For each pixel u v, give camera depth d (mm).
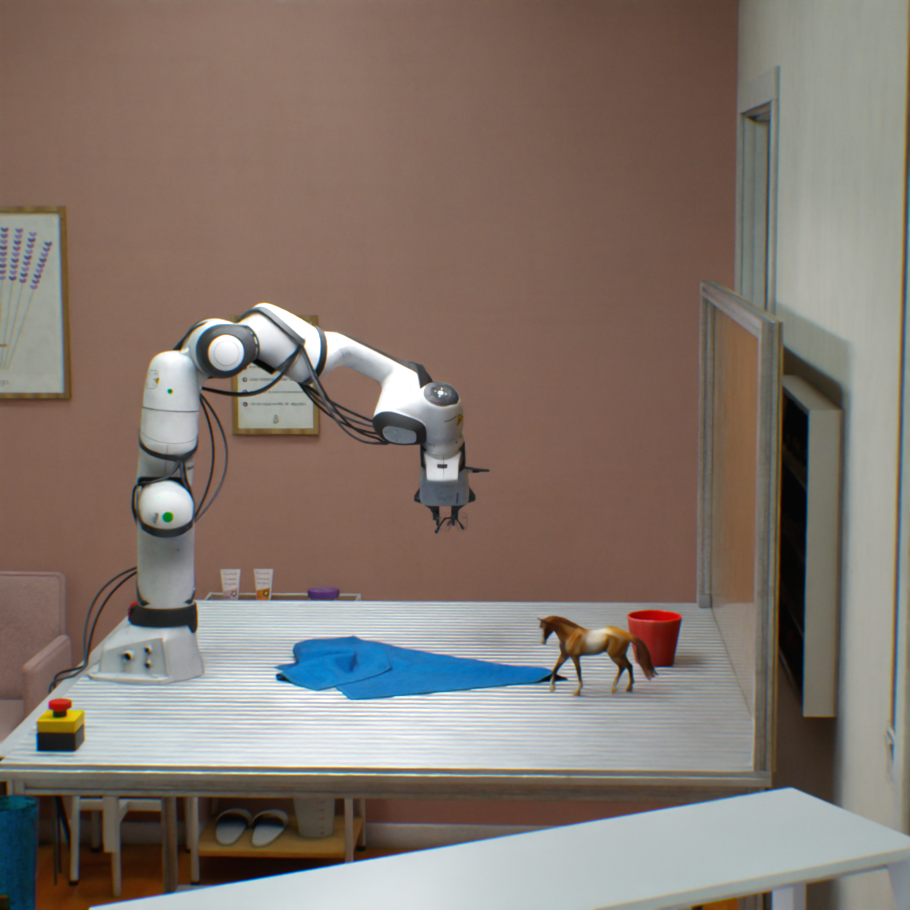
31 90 5641
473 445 5696
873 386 3006
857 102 3188
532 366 5656
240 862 5741
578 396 5659
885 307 2894
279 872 5656
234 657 4209
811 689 3385
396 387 4127
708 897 2332
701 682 3979
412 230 5627
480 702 3840
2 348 5736
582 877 2363
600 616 4588
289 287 5669
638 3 5507
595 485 5689
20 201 5684
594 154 5568
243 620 4564
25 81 5639
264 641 4360
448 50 5555
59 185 5671
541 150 5575
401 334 5667
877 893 2948
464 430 5692
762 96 4669
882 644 2910
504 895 2304
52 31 5616
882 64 2931
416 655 4180
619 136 5557
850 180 3264
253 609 4682
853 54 3235
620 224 5589
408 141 5595
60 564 5816
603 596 5730
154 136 5637
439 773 3413
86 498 5786
